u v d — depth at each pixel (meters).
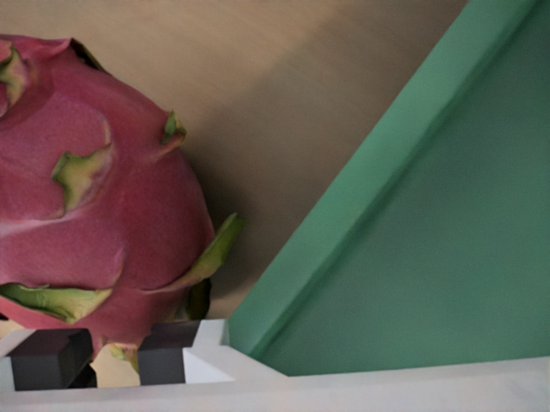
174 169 0.141
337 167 0.176
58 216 0.112
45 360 0.087
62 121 0.113
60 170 0.108
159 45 0.183
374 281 0.175
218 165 0.185
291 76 0.175
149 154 0.130
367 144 0.100
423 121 0.097
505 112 0.160
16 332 0.099
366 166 0.100
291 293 0.107
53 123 0.112
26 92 0.108
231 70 0.179
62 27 0.190
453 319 0.171
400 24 0.166
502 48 0.152
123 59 0.187
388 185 0.118
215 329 0.096
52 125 0.112
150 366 0.088
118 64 0.187
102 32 0.187
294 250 0.105
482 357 0.171
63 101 0.115
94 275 0.123
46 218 0.111
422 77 0.096
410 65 0.167
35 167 0.109
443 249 0.169
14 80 0.105
